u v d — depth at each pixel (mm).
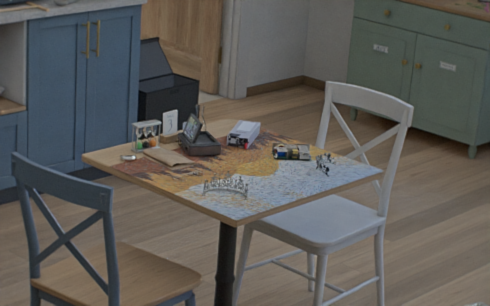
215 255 4945
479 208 5689
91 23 5310
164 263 3752
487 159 6404
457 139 6369
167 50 7387
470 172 6180
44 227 5097
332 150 6362
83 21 5272
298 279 4779
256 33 7126
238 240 5113
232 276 3974
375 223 4211
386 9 6521
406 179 6007
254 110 6961
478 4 6313
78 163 5492
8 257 4782
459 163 6307
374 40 6616
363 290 4724
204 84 7219
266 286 4696
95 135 5532
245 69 7127
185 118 6404
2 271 4655
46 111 5273
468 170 6208
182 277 3663
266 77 7312
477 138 6309
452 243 5251
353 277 4835
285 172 3798
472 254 5149
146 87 6380
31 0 5223
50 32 5163
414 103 6518
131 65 5564
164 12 7343
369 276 4855
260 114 6894
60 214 5248
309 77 7528
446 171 6168
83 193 3242
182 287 3598
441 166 6239
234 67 7079
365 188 5840
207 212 3468
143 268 3705
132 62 5563
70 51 5277
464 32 6204
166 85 6497
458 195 5839
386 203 4253
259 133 4164
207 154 3886
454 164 6285
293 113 6960
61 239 3404
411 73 6491
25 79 5150
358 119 6938
